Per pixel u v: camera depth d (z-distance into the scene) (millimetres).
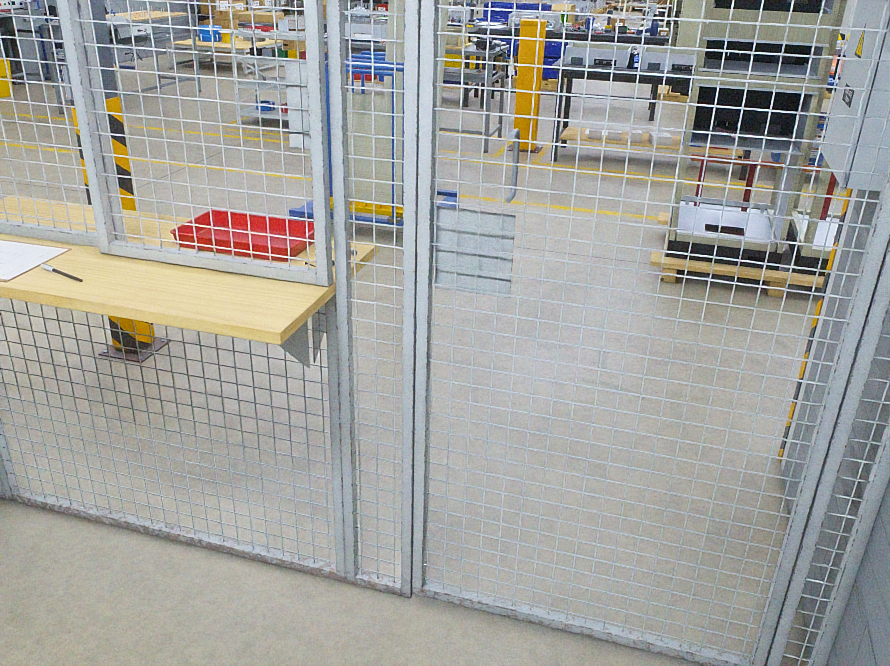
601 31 8519
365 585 2296
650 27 8221
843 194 6171
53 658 2045
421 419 1992
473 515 2602
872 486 1725
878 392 1879
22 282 1842
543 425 3099
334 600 2252
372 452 2903
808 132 4000
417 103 1658
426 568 2221
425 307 1854
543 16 8559
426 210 1751
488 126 6930
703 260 4421
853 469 1984
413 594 2281
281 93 9351
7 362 3419
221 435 2972
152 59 11482
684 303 4198
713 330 3912
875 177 2011
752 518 2630
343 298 1908
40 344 3575
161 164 6371
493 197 5825
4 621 2149
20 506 2576
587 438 3026
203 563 2368
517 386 3364
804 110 4106
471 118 8371
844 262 2418
